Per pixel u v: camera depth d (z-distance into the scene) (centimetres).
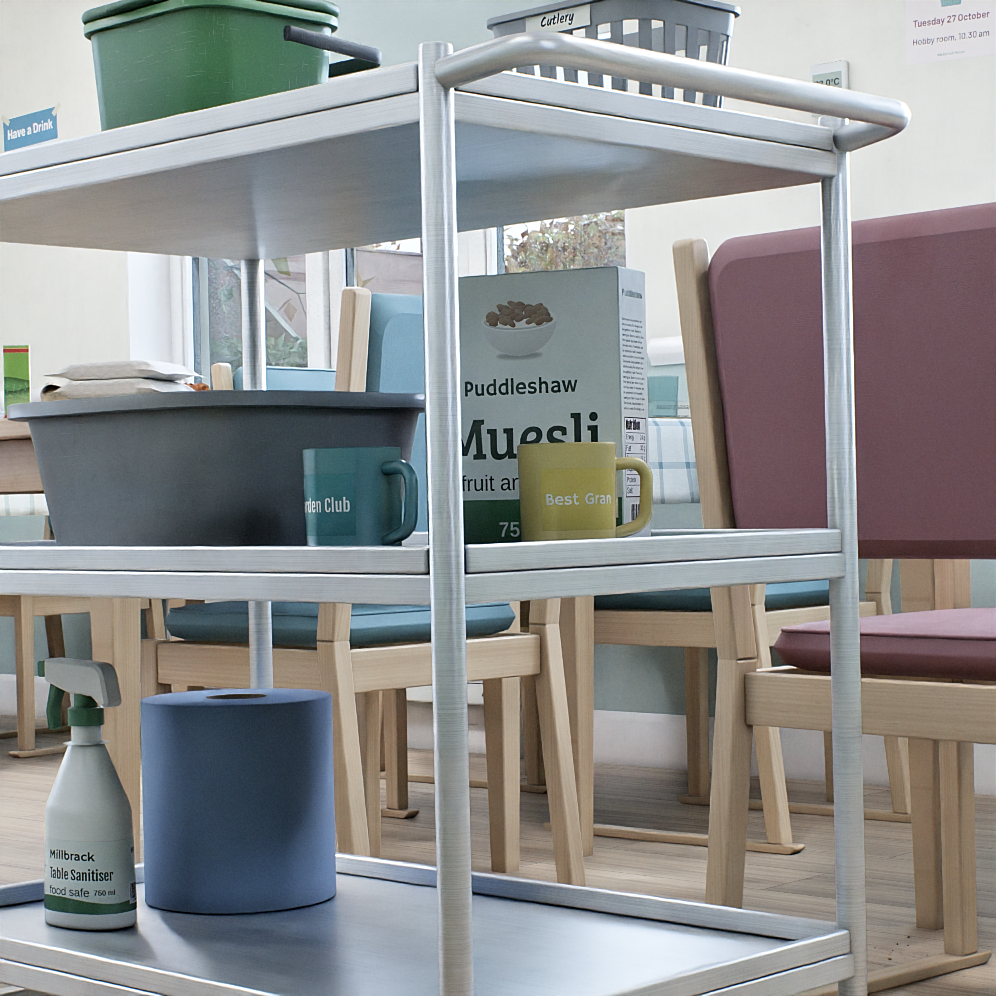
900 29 457.7
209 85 210.3
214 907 214.3
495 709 365.8
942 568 285.7
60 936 205.2
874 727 243.6
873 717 243.7
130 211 202.0
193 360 634.9
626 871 364.6
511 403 197.5
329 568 164.7
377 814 368.0
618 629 400.1
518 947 195.6
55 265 647.9
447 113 156.3
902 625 248.4
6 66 662.3
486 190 193.5
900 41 457.7
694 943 195.6
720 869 255.8
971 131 447.1
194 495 195.2
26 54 655.7
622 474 193.2
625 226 506.7
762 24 480.6
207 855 214.4
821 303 240.6
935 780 310.1
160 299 634.1
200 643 344.0
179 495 195.8
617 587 169.1
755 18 481.7
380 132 161.7
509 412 197.6
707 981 176.1
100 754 209.3
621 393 193.3
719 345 252.7
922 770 311.1
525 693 464.7
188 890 215.1
